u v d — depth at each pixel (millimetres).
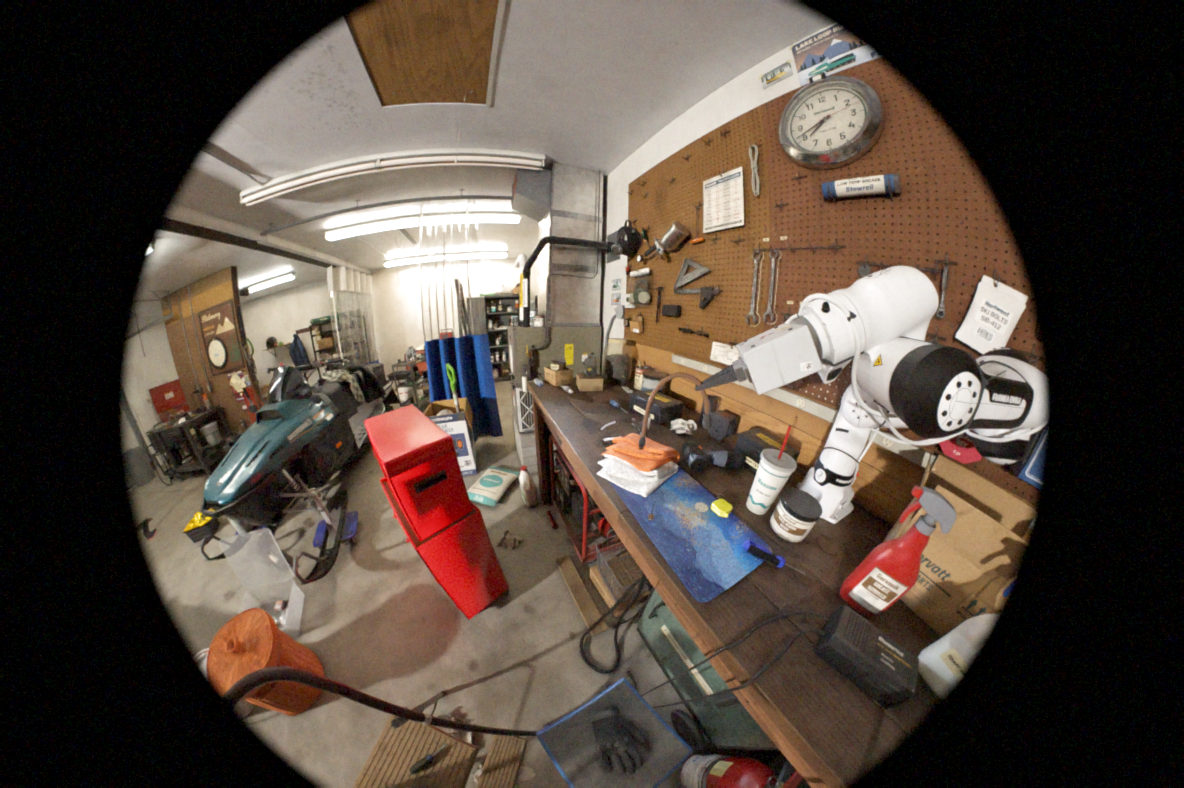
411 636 732
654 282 1304
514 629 894
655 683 646
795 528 394
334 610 683
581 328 1932
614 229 1602
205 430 914
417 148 853
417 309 4143
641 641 851
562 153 1193
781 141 384
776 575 340
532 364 1889
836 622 185
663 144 904
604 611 1020
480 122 775
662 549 444
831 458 437
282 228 887
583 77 522
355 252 2302
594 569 1178
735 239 756
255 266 1238
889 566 174
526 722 484
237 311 1153
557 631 907
